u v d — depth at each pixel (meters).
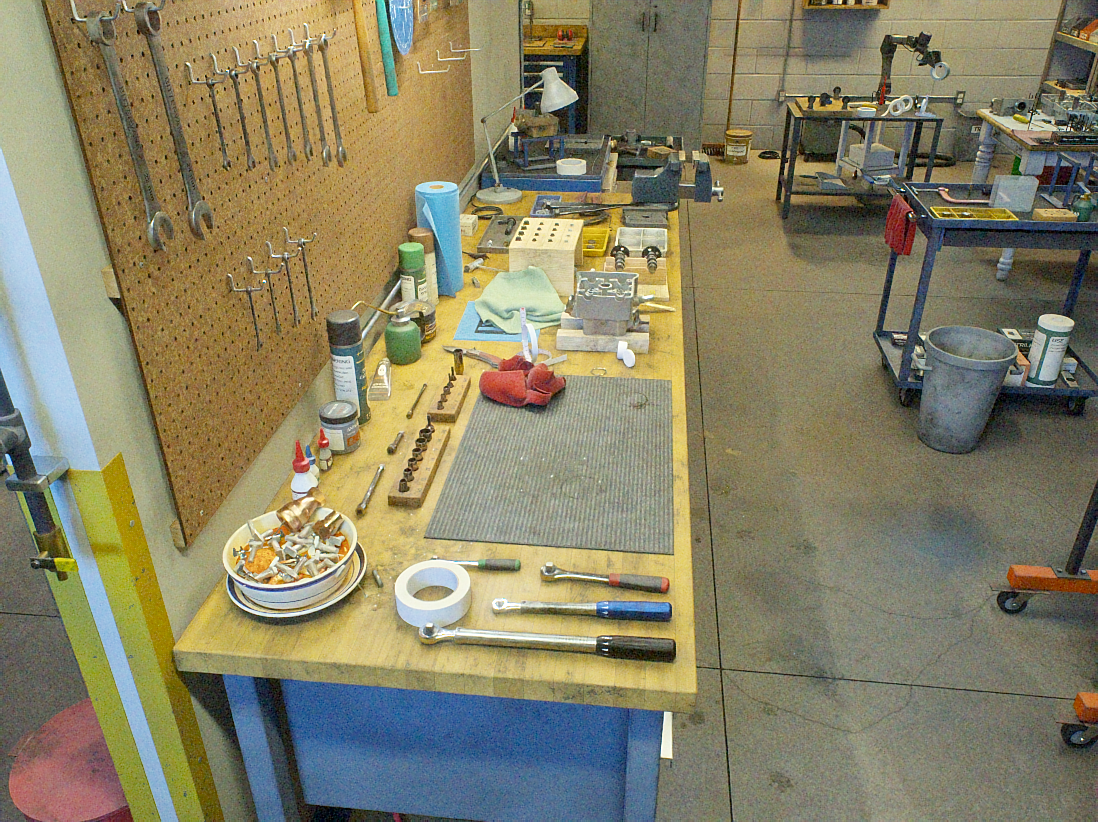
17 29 0.930
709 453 3.404
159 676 1.278
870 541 2.930
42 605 2.682
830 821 2.040
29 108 0.952
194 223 1.168
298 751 1.505
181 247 1.228
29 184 0.957
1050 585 2.552
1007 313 4.552
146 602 1.225
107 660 1.275
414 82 2.361
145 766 1.386
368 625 1.320
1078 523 3.014
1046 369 3.517
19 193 0.943
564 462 1.696
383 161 2.125
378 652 1.272
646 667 1.245
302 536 1.382
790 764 2.174
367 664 1.253
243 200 1.407
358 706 1.434
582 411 1.870
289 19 1.548
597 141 3.831
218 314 1.343
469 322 2.279
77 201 1.037
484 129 3.134
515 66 4.160
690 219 5.945
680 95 7.005
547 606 1.329
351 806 1.561
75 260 1.039
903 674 2.426
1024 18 6.910
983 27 6.971
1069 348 3.846
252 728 1.406
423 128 2.477
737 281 4.961
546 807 1.503
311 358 1.728
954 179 6.756
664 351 2.127
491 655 1.266
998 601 2.622
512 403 1.886
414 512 1.565
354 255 1.949
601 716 1.382
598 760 1.432
